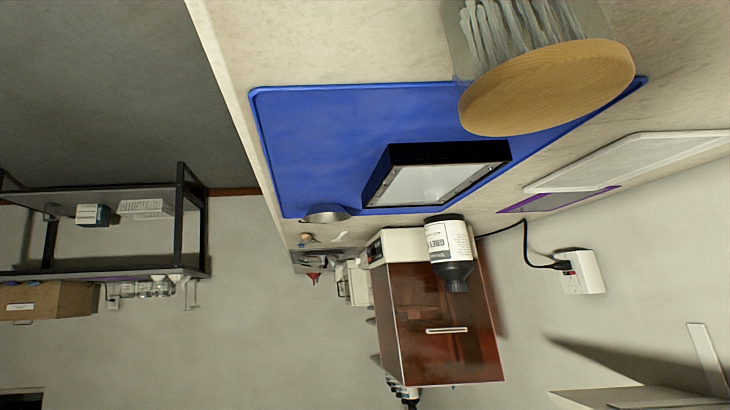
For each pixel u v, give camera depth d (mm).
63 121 1635
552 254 845
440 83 276
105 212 2357
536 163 474
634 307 644
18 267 2521
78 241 2585
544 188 588
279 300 2483
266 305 2471
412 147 384
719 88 307
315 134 355
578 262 720
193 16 203
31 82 1344
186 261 2554
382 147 394
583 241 750
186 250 2579
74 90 1406
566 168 485
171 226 2631
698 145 433
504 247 1043
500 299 1084
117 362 2344
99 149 1943
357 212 700
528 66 149
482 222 877
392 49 239
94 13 1042
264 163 428
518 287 989
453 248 729
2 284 2038
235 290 2498
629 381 665
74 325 2410
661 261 590
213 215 2662
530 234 921
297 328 2428
